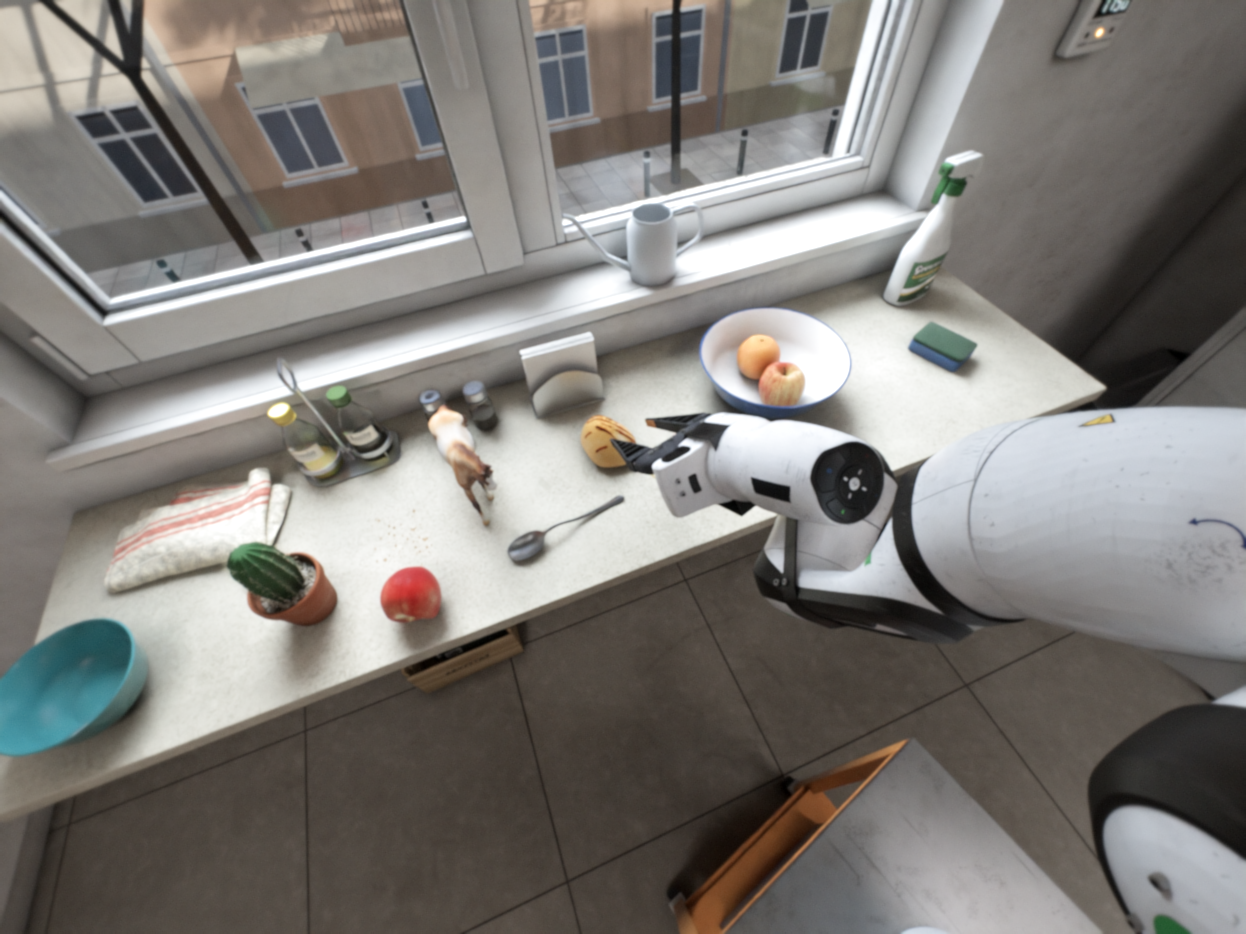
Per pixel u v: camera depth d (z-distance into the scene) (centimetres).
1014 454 24.7
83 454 73.8
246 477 85.4
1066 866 121.1
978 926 58.9
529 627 160.4
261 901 123.6
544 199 83.0
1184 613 18.0
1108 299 160.9
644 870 124.0
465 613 69.9
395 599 64.1
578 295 90.3
